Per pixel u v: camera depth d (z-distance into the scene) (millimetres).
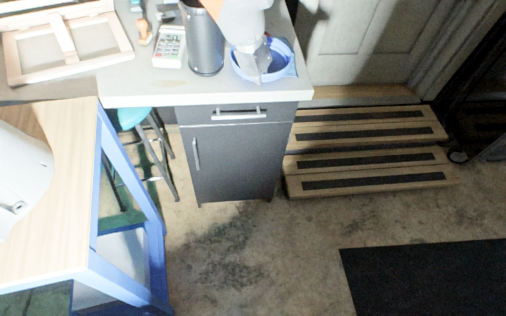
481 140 1574
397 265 1442
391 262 1448
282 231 1507
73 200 550
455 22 1517
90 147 619
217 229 1491
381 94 1861
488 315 1339
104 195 1556
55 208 539
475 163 1841
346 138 1658
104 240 1177
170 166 1684
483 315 1338
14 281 467
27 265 481
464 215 1627
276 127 1017
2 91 731
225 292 1327
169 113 1714
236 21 587
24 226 517
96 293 1068
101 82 772
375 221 1572
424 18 1556
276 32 953
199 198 1412
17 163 506
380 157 1707
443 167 1697
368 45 1644
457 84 1709
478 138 1592
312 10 1257
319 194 1546
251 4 552
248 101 814
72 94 741
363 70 1797
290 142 1617
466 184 1746
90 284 573
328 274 1400
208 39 710
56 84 757
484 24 1421
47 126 643
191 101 789
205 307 1287
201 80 800
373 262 1443
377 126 1727
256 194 1448
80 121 657
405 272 1425
